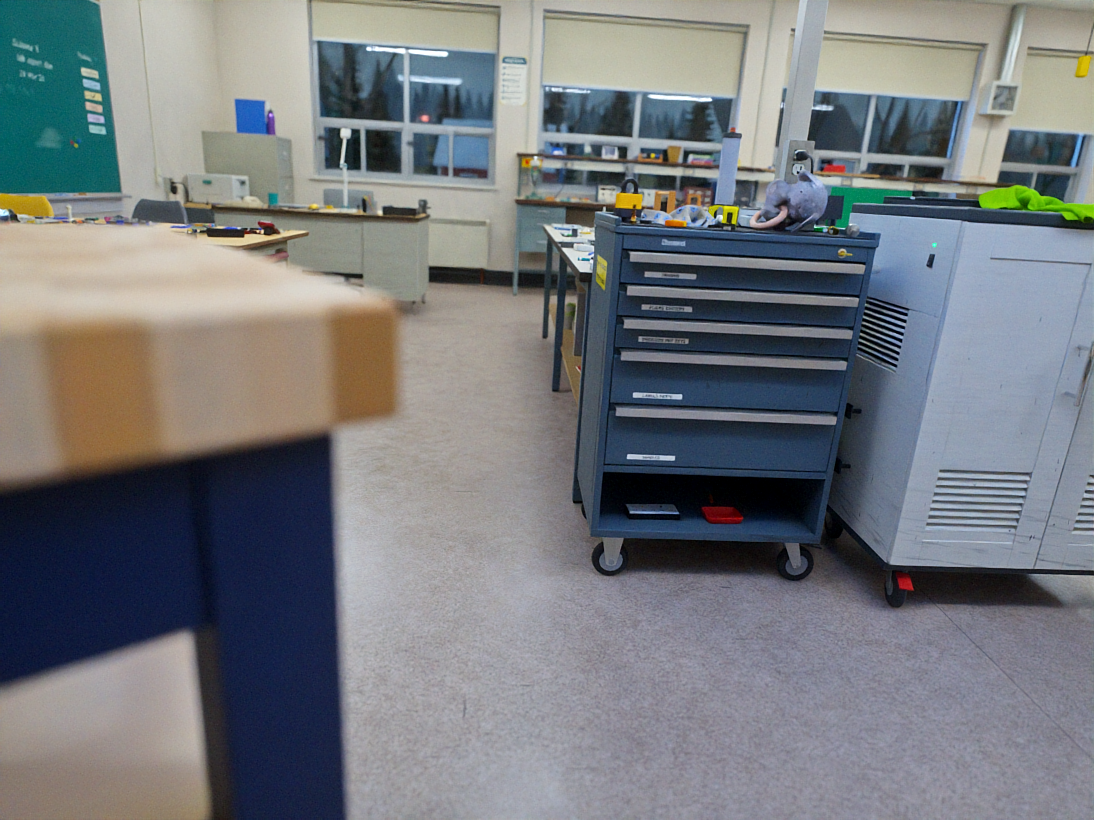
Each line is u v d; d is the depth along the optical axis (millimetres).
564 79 6953
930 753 1350
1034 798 1260
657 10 6732
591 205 6565
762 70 6936
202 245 661
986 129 7206
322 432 449
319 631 487
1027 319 1580
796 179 2018
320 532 467
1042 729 1432
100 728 643
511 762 1269
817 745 1353
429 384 3628
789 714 1431
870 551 1840
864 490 1883
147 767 604
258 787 489
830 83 7084
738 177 6989
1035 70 7147
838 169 7047
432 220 7147
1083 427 1663
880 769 1304
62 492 371
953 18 6880
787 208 1686
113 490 386
